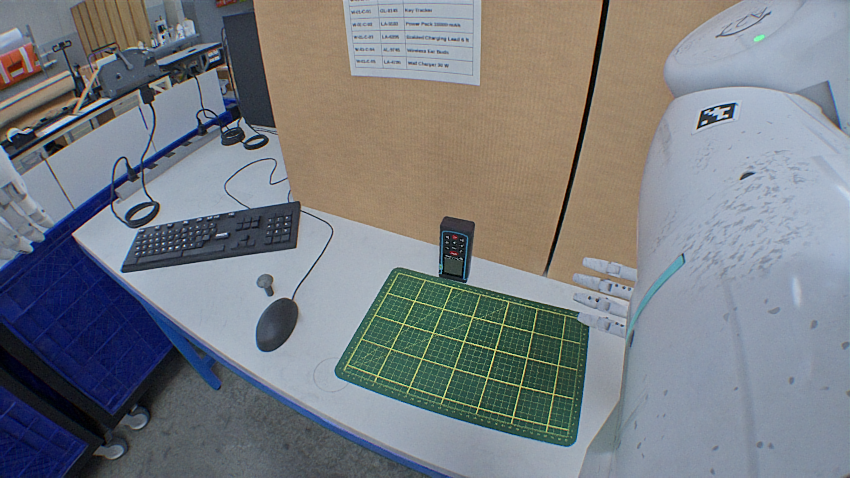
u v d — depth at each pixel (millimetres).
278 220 741
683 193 83
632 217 510
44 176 710
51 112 1964
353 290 635
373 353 538
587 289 632
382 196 699
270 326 530
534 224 597
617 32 366
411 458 434
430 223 692
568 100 449
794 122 66
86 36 5750
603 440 81
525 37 419
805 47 72
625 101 414
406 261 689
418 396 486
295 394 483
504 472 403
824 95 77
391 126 592
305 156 717
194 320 570
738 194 59
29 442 706
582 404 469
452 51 471
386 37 493
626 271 354
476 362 527
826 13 62
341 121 626
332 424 481
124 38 5312
